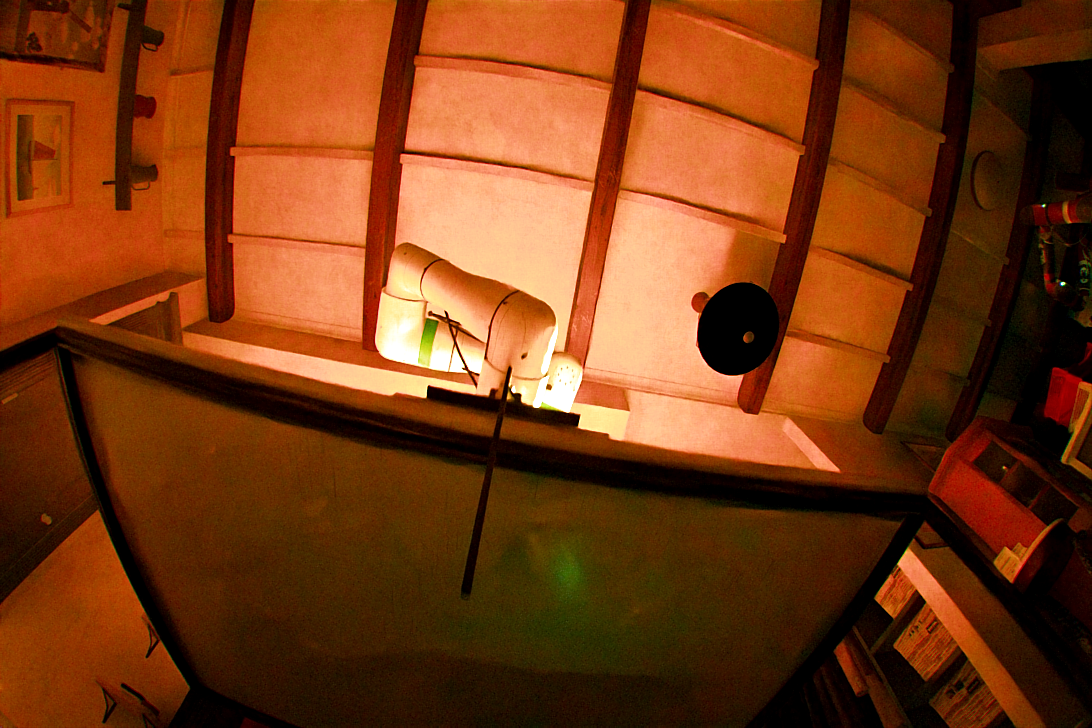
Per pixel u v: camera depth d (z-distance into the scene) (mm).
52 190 1267
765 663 826
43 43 884
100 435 604
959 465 1807
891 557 680
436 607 722
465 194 2373
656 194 2376
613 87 2022
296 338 2472
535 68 2118
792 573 708
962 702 1005
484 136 2256
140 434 599
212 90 1893
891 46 1932
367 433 555
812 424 2722
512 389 686
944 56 1895
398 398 603
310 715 948
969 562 491
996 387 2855
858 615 739
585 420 2430
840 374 2787
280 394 554
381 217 2233
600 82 2099
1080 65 1616
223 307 2440
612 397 2549
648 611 728
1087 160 1902
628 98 2026
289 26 1938
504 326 763
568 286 2572
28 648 771
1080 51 1000
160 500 656
